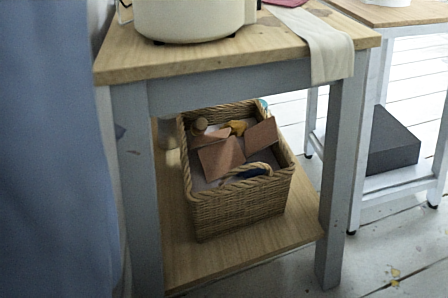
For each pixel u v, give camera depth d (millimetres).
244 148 961
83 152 243
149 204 597
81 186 244
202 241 785
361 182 964
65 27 214
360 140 916
